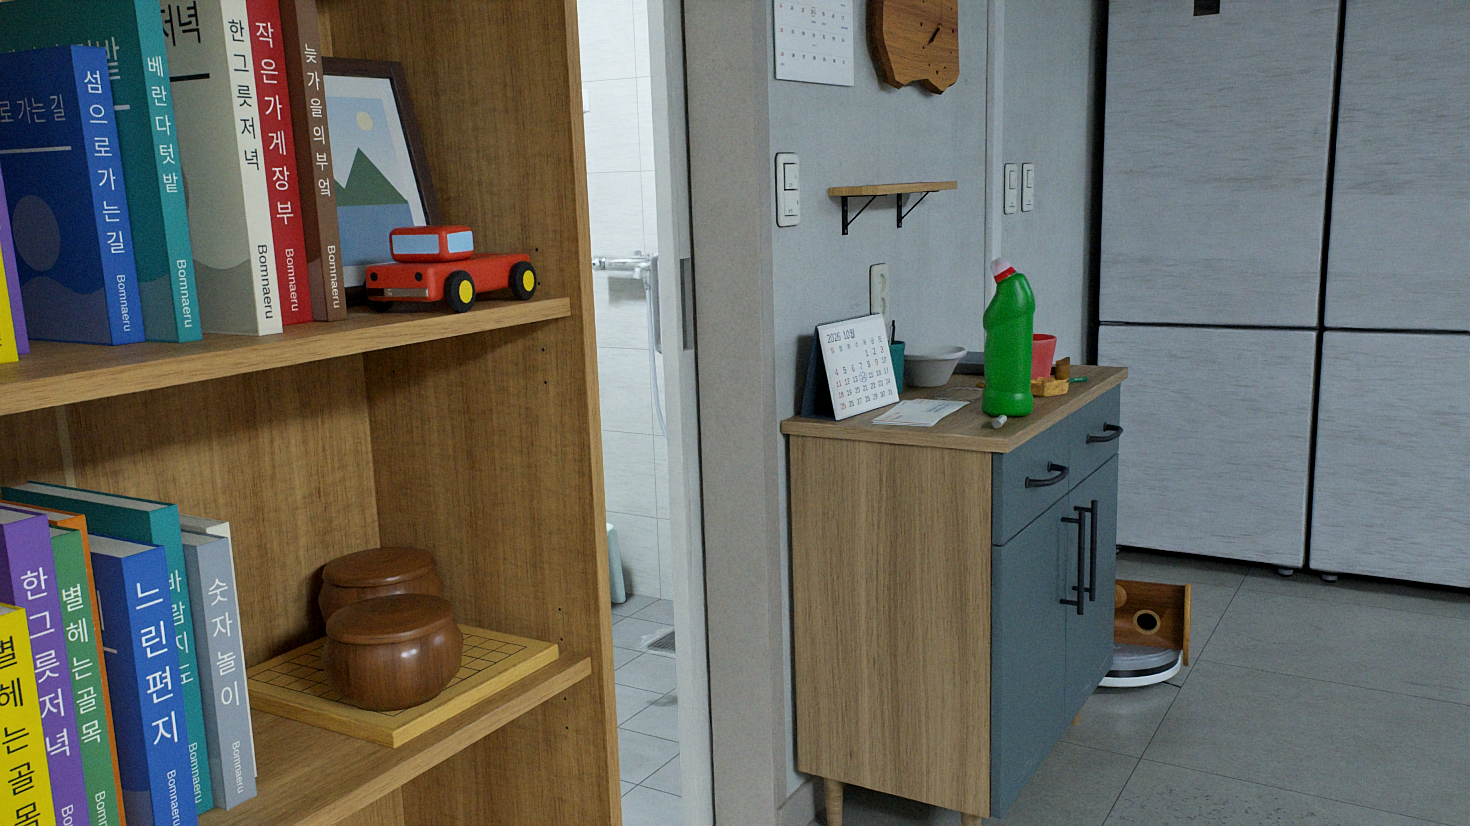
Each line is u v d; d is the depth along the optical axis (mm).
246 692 990
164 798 903
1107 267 3734
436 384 1272
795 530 2211
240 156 895
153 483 1124
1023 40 3145
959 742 2118
